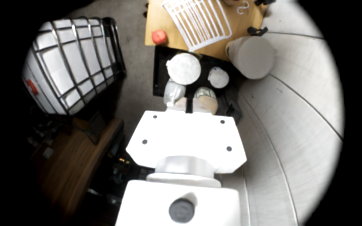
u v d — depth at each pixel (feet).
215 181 0.192
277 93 0.924
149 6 1.153
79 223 2.510
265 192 0.750
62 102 1.932
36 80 1.291
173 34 1.512
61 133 5.172
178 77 1.901
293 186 0.473
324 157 0.294
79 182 3.572
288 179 0.554
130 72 4.985
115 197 11.755
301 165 0.476
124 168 10.144
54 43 1.167
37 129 3.824
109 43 3.300
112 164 9.658
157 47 2.017
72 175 3.649
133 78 5.227
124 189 13.121
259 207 0.721
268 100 1.077
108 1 2.344
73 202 2.669
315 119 0.431
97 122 5.674
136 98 6.161
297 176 0.476
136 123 7.835
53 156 3.783
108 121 7.273
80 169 4.107
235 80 2.086
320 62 0.342
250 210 0.816
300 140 0.555
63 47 1.474
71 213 2.218
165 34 1.395
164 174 0.190
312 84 0.459
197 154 0.263
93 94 3.104
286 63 0.754
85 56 2.351
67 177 3.425
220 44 1.530
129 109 6.879
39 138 3.979
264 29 0.865
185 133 0.318
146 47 4.055
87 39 2.190
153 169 15.599
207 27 1.359
